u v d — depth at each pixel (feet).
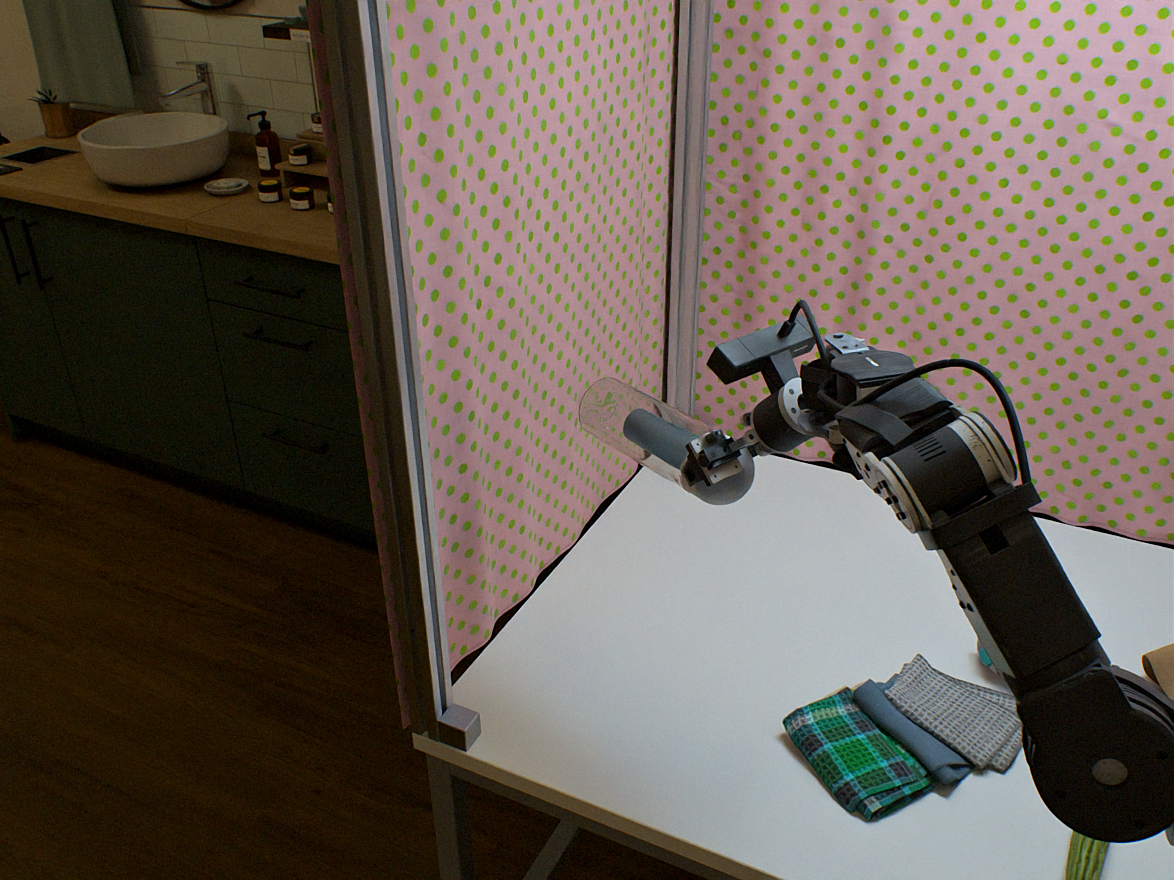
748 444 3.349
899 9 4.853
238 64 9.711
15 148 10.392
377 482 3.808
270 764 7.448
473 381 4.204
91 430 10.596
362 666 8.304
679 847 3.923
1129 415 5.254
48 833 6.953
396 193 3.244
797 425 3.240
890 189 5.252
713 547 5.453
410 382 3.571
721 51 5.346
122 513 10.170
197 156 9.038
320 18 3.025
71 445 11.290
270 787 7.271
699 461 3.320
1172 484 5.300
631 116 5.016
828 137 5.278
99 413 10.395
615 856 6.766
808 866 3.791
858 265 5.515
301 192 8.600
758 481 5.992
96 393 10.265
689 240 5.702
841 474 6.049
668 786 4.109
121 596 9.079
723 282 5.928
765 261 5.723
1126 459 5.352
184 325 9.188
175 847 6.851
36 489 10.549
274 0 9.205
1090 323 5.128
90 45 10.028
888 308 5.550
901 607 5.028
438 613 4.072
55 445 11.293
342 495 9.242
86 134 9.272
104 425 10.449
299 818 7.043
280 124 9.803
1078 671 2.342
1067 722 2.311
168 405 9.817
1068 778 2.318
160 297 9.167
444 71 3.572
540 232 4.476
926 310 5.455
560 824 6.106
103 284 9.450
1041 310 5.200
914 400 2.646
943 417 2.587
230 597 9.056
